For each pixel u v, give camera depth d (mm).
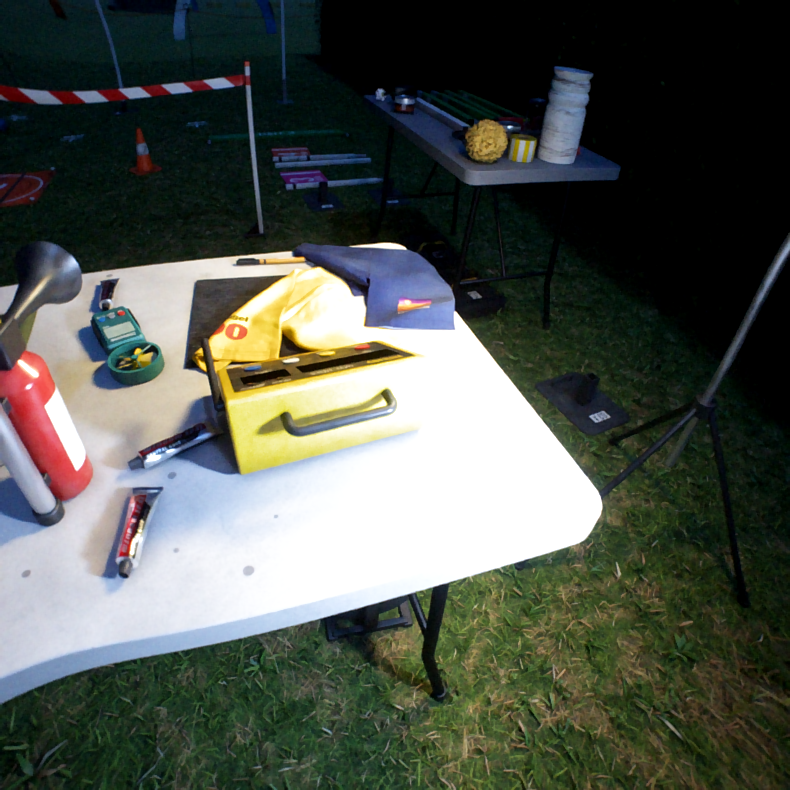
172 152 4008
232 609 473
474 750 974
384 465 621
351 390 568
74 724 977
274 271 992
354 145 4321
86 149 4130
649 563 1340
